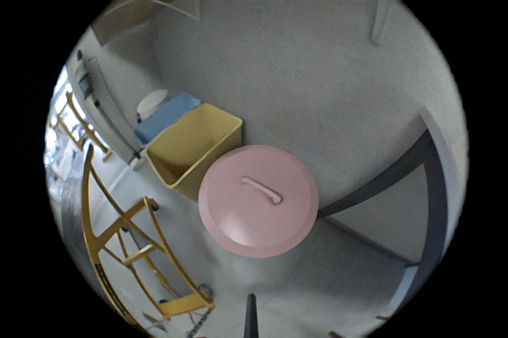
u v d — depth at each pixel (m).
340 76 0.212
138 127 0.501
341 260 0.539
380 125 0.213
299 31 0.187
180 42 0.383
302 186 0.365
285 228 0.299
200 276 0.492
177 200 0.749
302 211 0.324
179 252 0.560
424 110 0.090
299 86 0.296
